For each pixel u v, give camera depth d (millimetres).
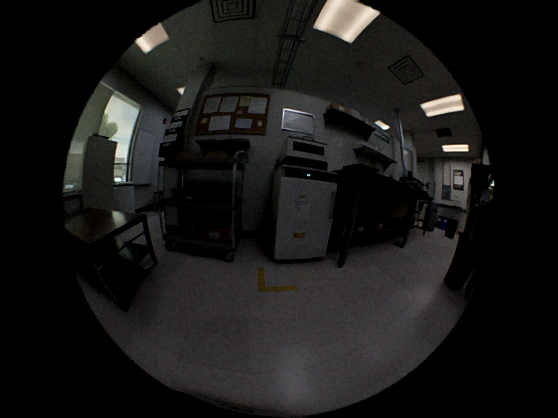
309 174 967
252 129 1306
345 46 508
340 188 1599
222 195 1385
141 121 1070
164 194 1166
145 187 1715
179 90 1305
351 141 1522
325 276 853
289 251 1002
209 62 875
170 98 1428
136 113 830
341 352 214
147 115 1163
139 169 1435
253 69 1245
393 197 1844
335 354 212
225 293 605
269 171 1426
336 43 509
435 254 670
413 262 748
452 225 832
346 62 807
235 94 1177
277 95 1271
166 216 1210
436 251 719
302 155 1002
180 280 580
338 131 1470
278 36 431
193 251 984
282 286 745
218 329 338
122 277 201
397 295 446
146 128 1302
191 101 1017
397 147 1708
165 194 1169
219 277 741
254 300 594
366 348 181
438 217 1742
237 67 1148
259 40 619
